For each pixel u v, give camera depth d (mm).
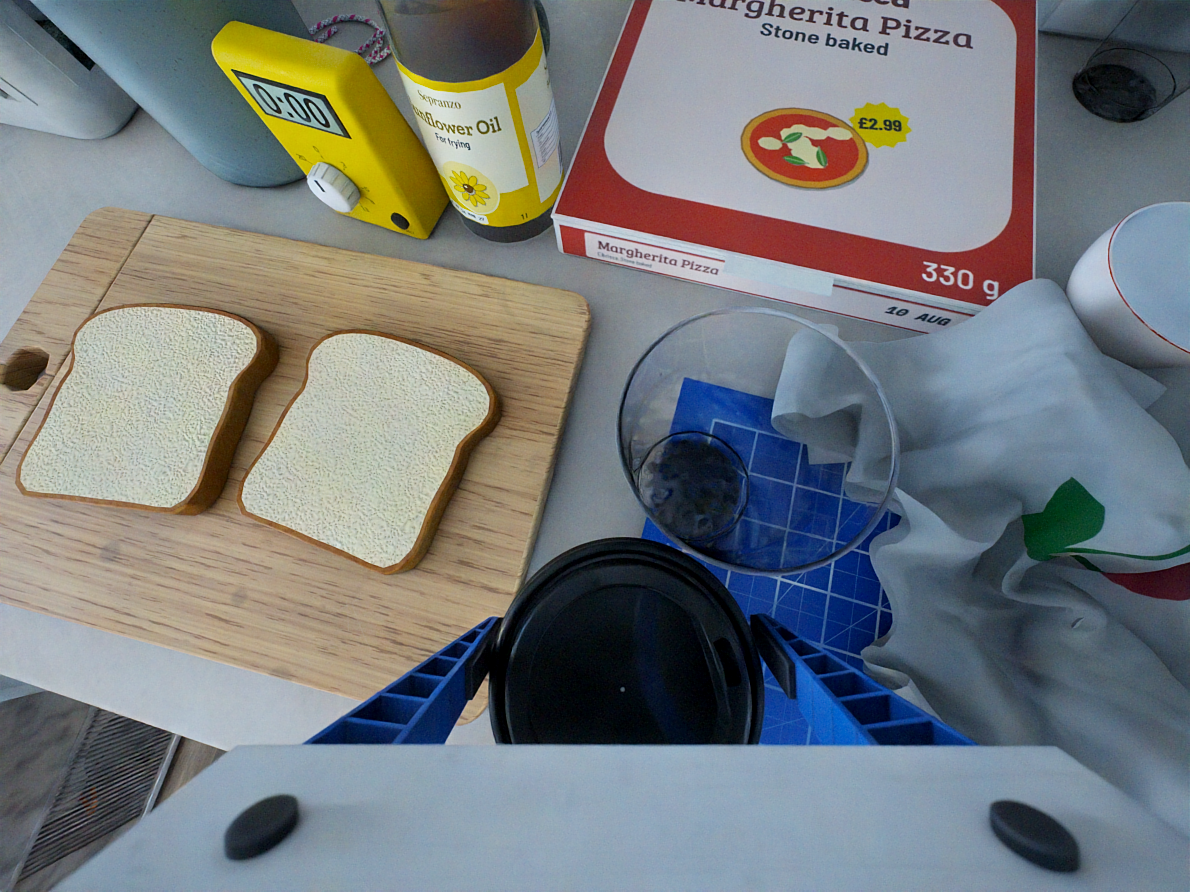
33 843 750
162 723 207
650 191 248
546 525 229
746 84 270
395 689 101
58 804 784
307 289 254
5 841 713
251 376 230
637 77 273
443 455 211
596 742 113
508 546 211
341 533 201
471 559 209
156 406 221
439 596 205
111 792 863
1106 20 305
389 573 197
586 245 261
